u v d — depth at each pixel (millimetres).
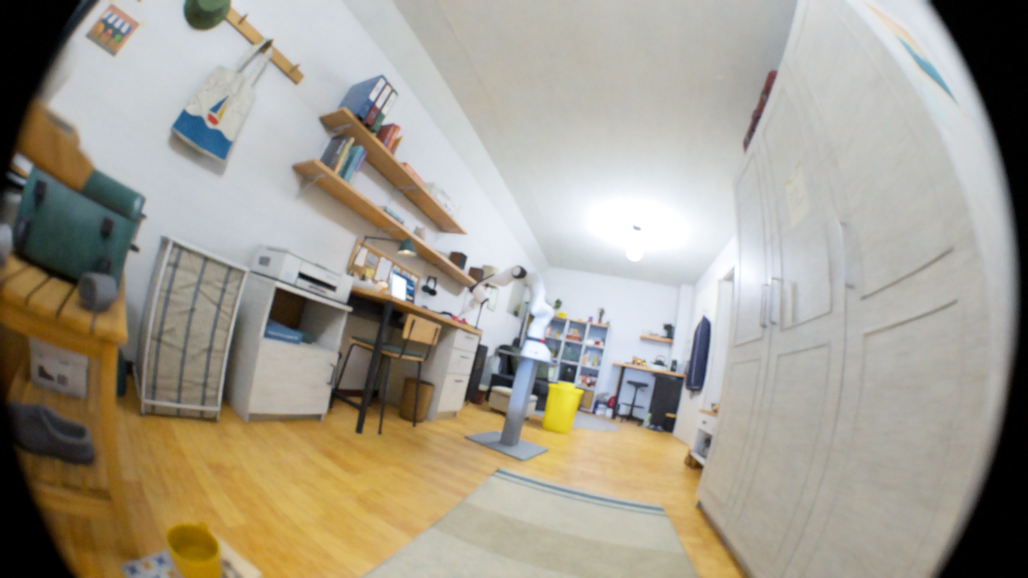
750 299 1223
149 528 205
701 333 3405
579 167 2834
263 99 1059
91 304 166
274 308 1410
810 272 704
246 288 1149
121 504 137
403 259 2428
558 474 1601
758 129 1112
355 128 1489
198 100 703
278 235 1378
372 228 2048
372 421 1690
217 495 472
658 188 2747
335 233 1754
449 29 1574
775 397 811
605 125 2180
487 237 3784
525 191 3560
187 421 683
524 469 1585
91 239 193
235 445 753
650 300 5310
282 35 982
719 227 2976
